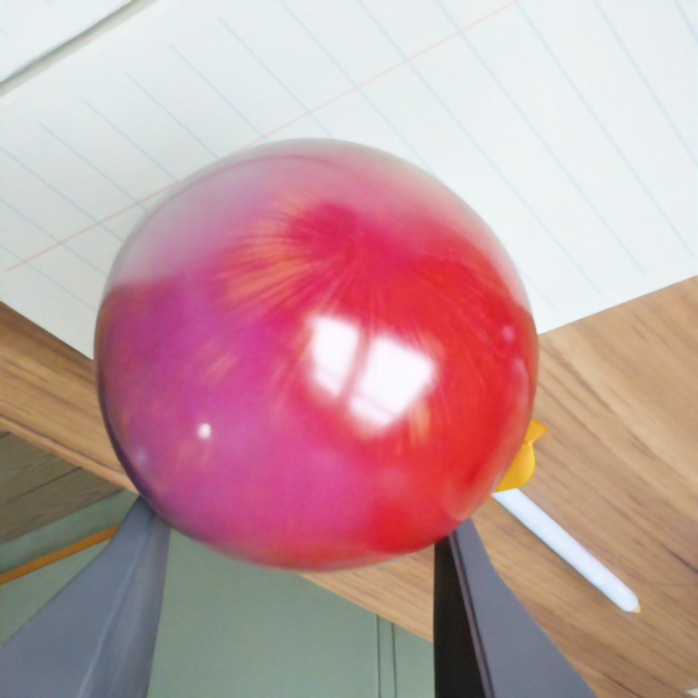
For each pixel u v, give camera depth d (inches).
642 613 20.59
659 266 12.02
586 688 7.03
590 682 23.35
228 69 9.83
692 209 11.32
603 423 15.47
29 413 15.11
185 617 64.70
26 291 12.24
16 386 14.60
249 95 10.07
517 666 7.14
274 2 9.29
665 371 14.48
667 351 14.14
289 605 60.07
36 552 79.64
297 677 57.50
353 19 9.43
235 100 10.11
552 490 16.96
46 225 11.40
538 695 6.94
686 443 15.90
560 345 14.01
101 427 15.41
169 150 10.59
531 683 7.02
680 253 11.86
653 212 11.35
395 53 9.71
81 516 78.29
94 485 76.13
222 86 9.98
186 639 63.83
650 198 11.19
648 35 9.62
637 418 15.37
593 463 16.33
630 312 13.49
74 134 10.43
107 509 76.80
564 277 12.14
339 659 56.32
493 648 7.27
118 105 10.15
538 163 10.78
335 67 9.83
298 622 59.13
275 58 9.74
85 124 10.33
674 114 10.32
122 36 9.56
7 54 9.71
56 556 75.45
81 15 9.39
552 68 9.87
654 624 20.98
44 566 75.59
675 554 18.68
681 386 14.76
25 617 74.20
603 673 22.95
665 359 14.27
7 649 6.97
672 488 16.92
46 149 10.58
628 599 19.37
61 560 74.62
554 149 10.64
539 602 20.21
